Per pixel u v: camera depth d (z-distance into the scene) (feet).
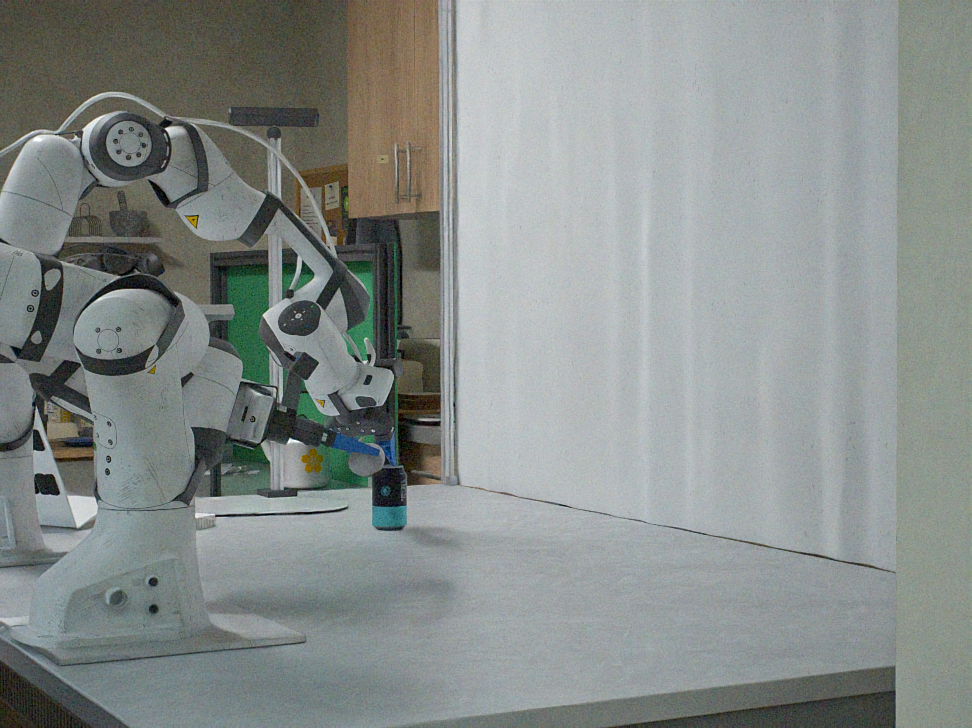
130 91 22.115
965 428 4.128
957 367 4.147
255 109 11.831
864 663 6.558
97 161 9.241
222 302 18.308
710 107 9.888
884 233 8.675
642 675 6.373
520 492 11.820
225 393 8.045
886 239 8.661
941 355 4.194
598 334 10.981
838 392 9.005
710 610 7.648
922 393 4.255
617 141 10.713
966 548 4.134
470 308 12.430
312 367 8.319
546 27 11.473
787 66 9.308
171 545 7.021
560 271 11.369
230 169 9.647
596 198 10.965
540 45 11.535
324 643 6.974
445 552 9.363
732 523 9.825
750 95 9.627
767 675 6.363
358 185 18.605
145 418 6.931
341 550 9.452
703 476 10.041
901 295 4.314
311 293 9.806
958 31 4.120
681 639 7.021
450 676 6.370
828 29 9.028
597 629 7.234
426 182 17.159
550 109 11.452
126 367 6.745
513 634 7.138
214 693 6.119
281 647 6.900
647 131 10.445
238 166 22.724
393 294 14.823
